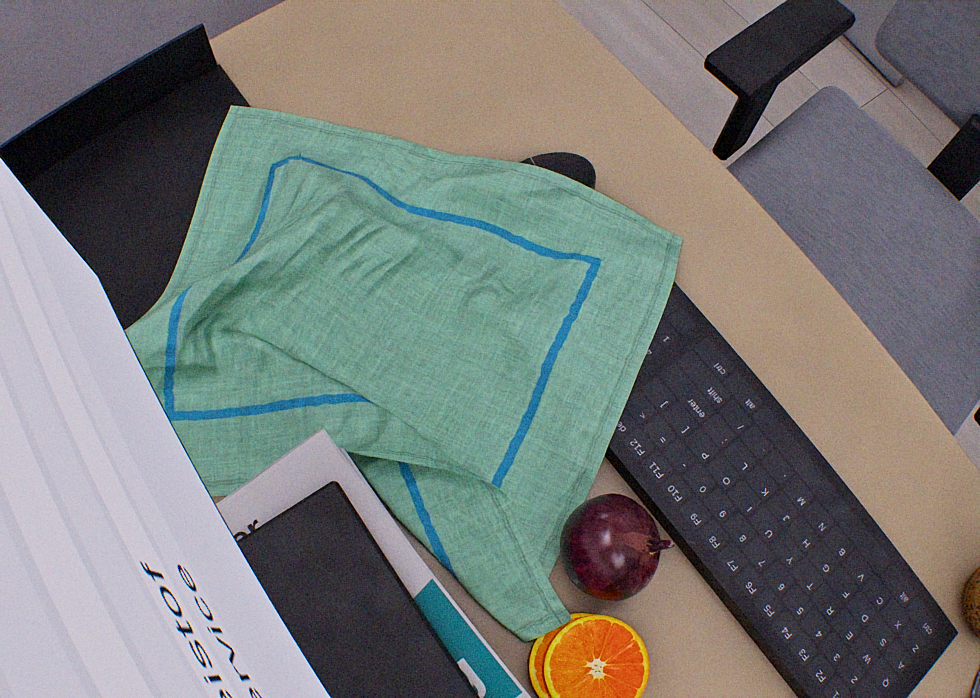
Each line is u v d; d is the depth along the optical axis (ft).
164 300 2.036
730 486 1.885
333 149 2.256
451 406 2.000
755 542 1.833
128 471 0.785
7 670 0.314
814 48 2.749
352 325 2.067
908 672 1.724
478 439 1.972
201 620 0.711
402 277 2.093
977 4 2.660
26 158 2.114
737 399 1.980
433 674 1.433
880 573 1.825
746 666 1.790
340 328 2.061
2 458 0.464
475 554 1.858
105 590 0.514
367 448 1.869
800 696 1.742
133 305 2.063
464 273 2.131
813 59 5.615
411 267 2.088
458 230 2.179
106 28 4.205
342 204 1.968
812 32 2.767
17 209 0.917
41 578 0.419
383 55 2.405
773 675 1.782
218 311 1.957
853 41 5.655
